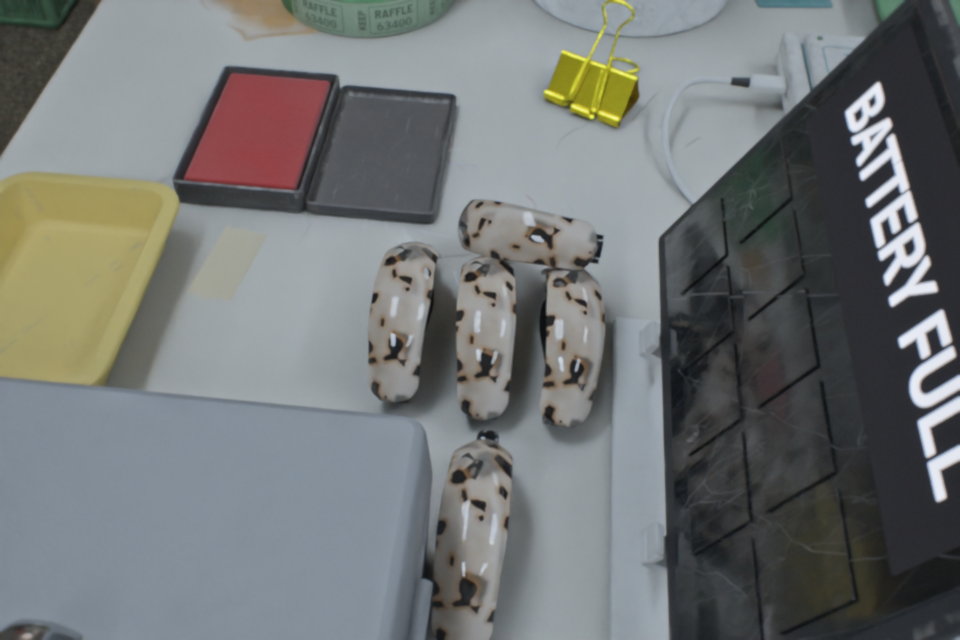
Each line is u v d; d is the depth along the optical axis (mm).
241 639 290
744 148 594
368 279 516
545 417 442
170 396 347
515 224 456
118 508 317
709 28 678
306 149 562
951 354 295
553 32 670
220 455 331
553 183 569
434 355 484
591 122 607
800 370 354
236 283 511
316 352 483
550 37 666
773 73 646
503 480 385
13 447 331
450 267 523
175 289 507
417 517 331
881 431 308
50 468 326
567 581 407
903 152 353
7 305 492
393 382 444
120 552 307
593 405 466
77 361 470
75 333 481
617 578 400
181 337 487
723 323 411
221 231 536
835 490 314
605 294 513
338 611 296
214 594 299
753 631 322
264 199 541
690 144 596
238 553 308
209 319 495
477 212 473
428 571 409
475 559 366
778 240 400
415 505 325
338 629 293
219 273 515
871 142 372
